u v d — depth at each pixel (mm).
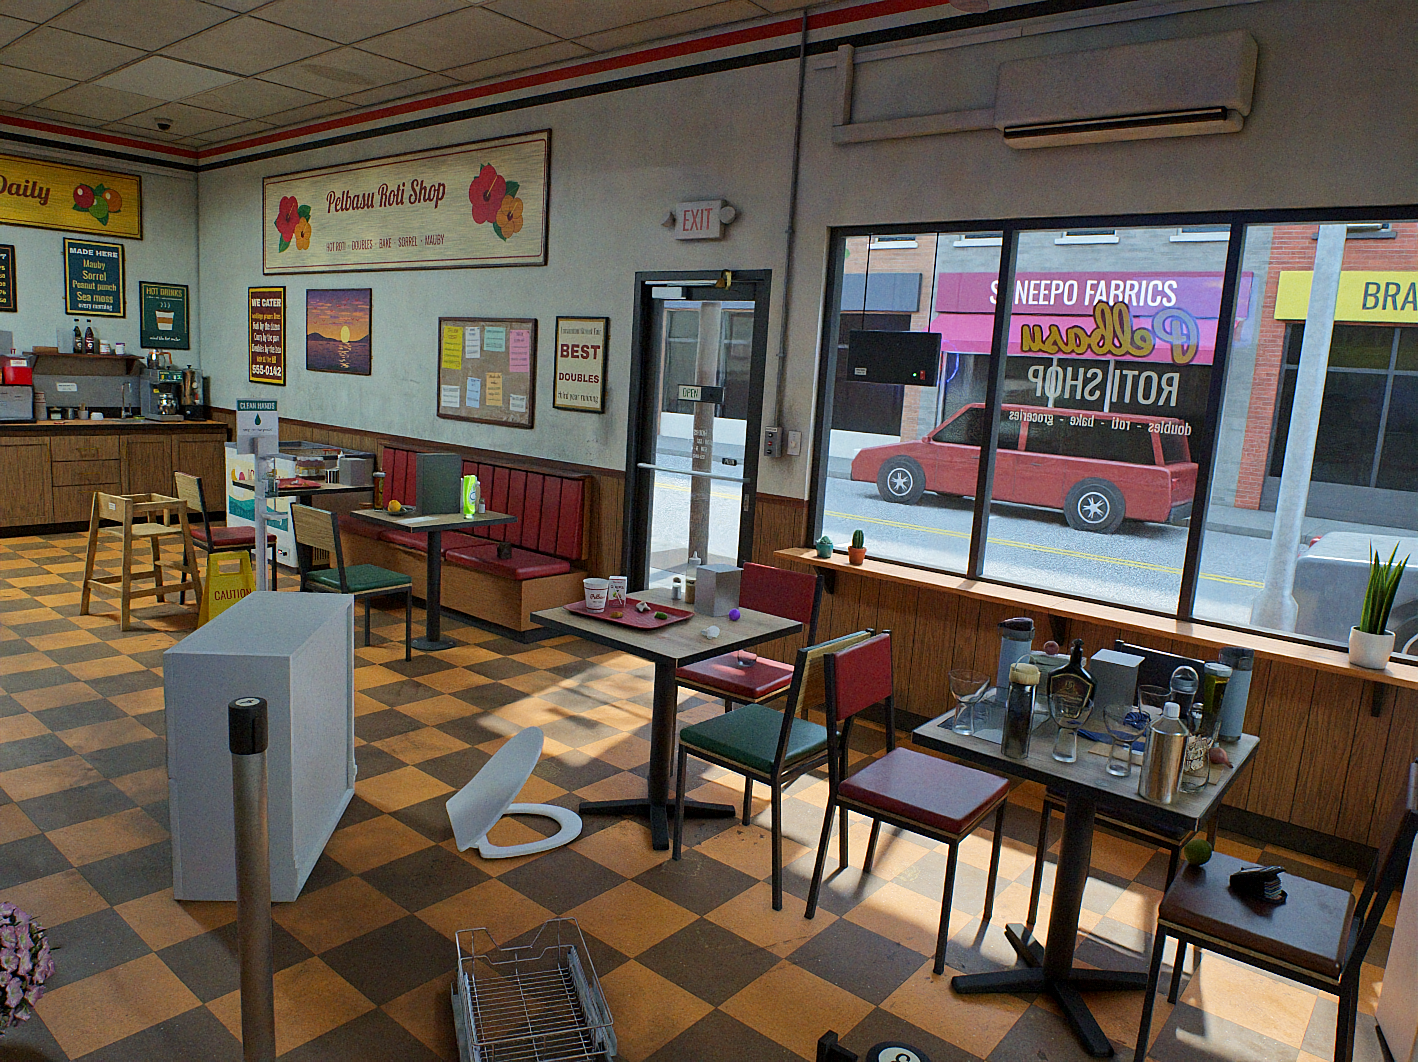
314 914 2809
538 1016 2436
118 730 4015
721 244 5050
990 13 4038
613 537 5753
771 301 4884
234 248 8454
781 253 4819
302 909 2830
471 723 4374
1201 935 2212
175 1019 2320
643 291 5461
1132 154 3737
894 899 3105
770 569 4064
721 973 2664
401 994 2483
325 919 2789
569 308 5816
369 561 6536
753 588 4107
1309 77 3335
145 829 3221
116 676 4652
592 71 5524
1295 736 3558
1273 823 3629
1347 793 3463
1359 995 2702
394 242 6880
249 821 1856
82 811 3308
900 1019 2511
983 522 4334
